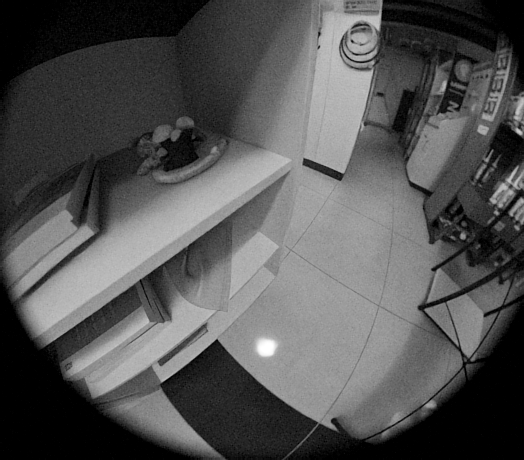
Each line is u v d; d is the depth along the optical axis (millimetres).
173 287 264
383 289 524
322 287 590
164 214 117
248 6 114
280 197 267
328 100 1029
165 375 194
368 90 783
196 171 160
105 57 151
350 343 359
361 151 1969
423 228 788
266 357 350
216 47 185
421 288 460
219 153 191
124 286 68
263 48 141
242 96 208
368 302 491
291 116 170
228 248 365
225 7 129
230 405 178
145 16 121
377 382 186
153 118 319
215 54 195
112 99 212
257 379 275
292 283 618
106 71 170
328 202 1086
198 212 122
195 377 251
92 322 94
